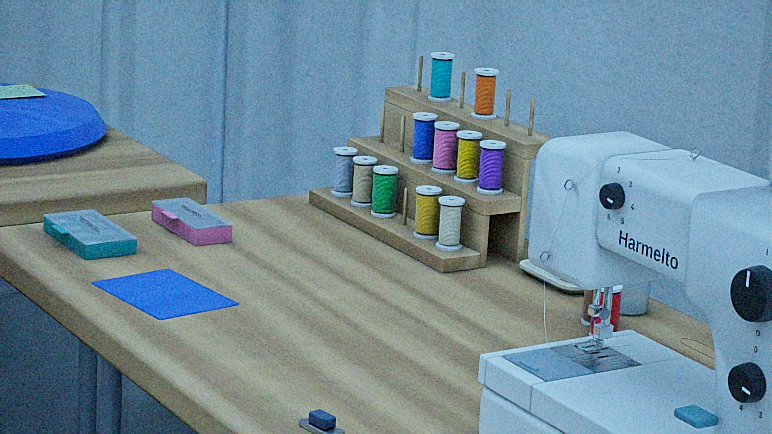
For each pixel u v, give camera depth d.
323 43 3.039
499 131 2.288
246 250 2.264
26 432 3.334
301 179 3.143
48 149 2.585
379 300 2.118
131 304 2.058
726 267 1.480
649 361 1.723
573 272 1.654
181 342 1.958
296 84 3.125
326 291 2.137
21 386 3.305
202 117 3.351
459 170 2.296
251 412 1.791
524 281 2.210
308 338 1.990
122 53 3.239
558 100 2.534
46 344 3.309
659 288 2.397
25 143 2.569
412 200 2.357
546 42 2.544
